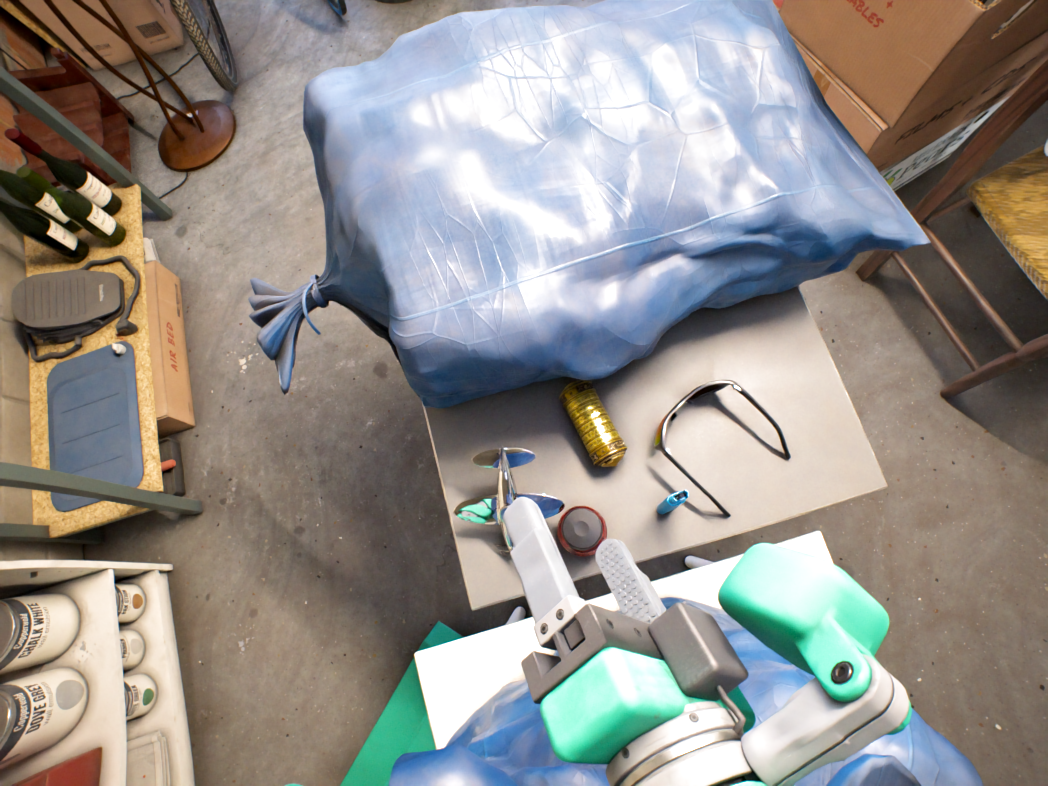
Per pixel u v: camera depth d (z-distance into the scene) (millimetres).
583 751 237
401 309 705
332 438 1700
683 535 816
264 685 1540
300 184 1950
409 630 1535
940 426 1508
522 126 746
